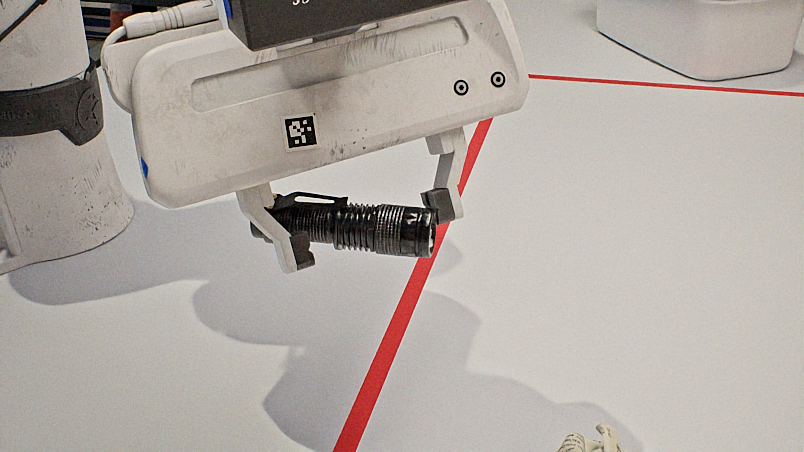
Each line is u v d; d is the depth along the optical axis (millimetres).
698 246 789
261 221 453
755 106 1071
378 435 582
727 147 970
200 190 435
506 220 830
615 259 770
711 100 1088
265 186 453
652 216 836
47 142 741
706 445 574
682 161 939
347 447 572
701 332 679
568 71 1177
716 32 1105
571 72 1173
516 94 486
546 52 1243
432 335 676
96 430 586
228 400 612
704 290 728
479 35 479
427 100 471
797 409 604
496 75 482
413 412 601
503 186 890
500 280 742
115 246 789
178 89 430
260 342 668
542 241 796
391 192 878
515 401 611
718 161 939
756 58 1139
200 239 800
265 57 443
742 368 641
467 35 478
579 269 756
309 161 452
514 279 743
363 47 462
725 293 725
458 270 755
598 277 745
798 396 615
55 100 729
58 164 752
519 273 751
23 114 720
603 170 921
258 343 667
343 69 459
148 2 2003
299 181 899
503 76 483
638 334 677
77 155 762
